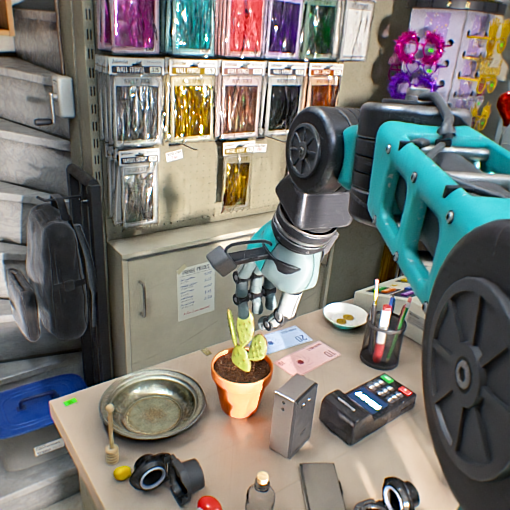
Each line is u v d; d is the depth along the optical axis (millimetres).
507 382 138
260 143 1882
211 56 1636
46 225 1431
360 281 2717
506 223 151
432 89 1761
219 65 1557
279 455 834
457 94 1848
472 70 1861
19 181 1909
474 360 152
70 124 1613
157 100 1455
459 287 165
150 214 1579
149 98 1437
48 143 1757
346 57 1818
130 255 1595
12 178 1919
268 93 1677
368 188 347
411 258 263
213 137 1753
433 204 231
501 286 146
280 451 832
